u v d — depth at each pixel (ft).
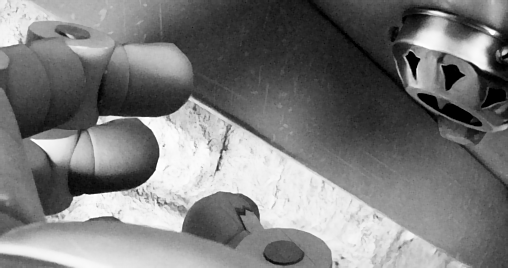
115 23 1.005
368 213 1.950
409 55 1.121
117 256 0.196
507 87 0.946
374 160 1.548
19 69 0.386
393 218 1.685
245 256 0.206
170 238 0.204
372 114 1.489
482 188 1.948
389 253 2.155
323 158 1.425
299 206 1.753
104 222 0.214
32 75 0.392
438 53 0.961
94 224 0.213
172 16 1.067
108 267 0.192
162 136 1.372
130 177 0.519
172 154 1.400
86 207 1.316
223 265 0.196
